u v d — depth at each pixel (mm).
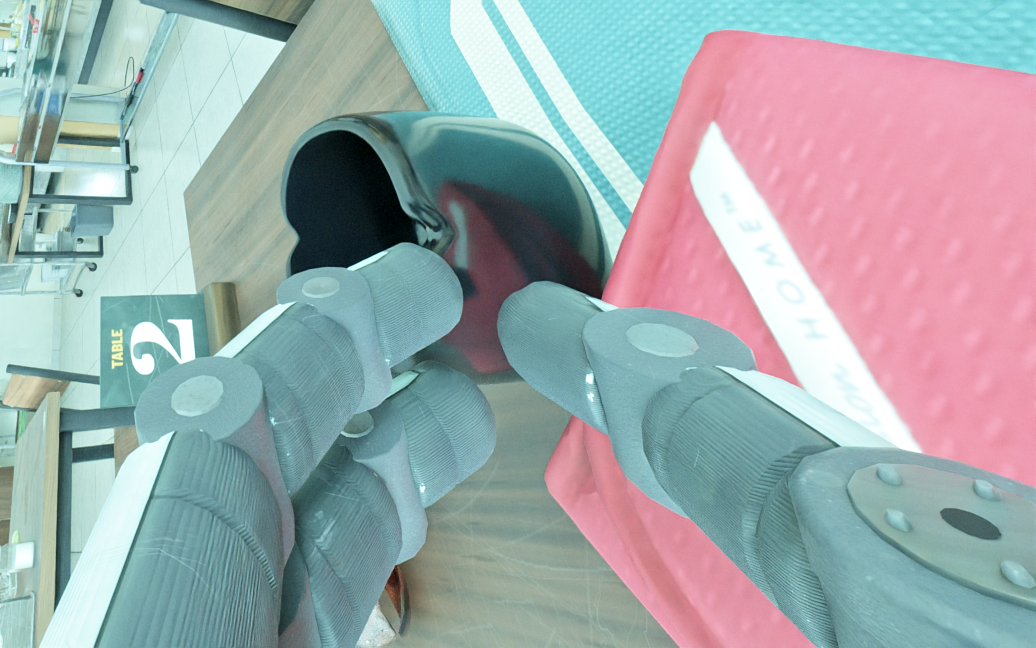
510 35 214
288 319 107
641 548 125
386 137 164
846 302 100
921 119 97
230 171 454
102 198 3514
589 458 138
